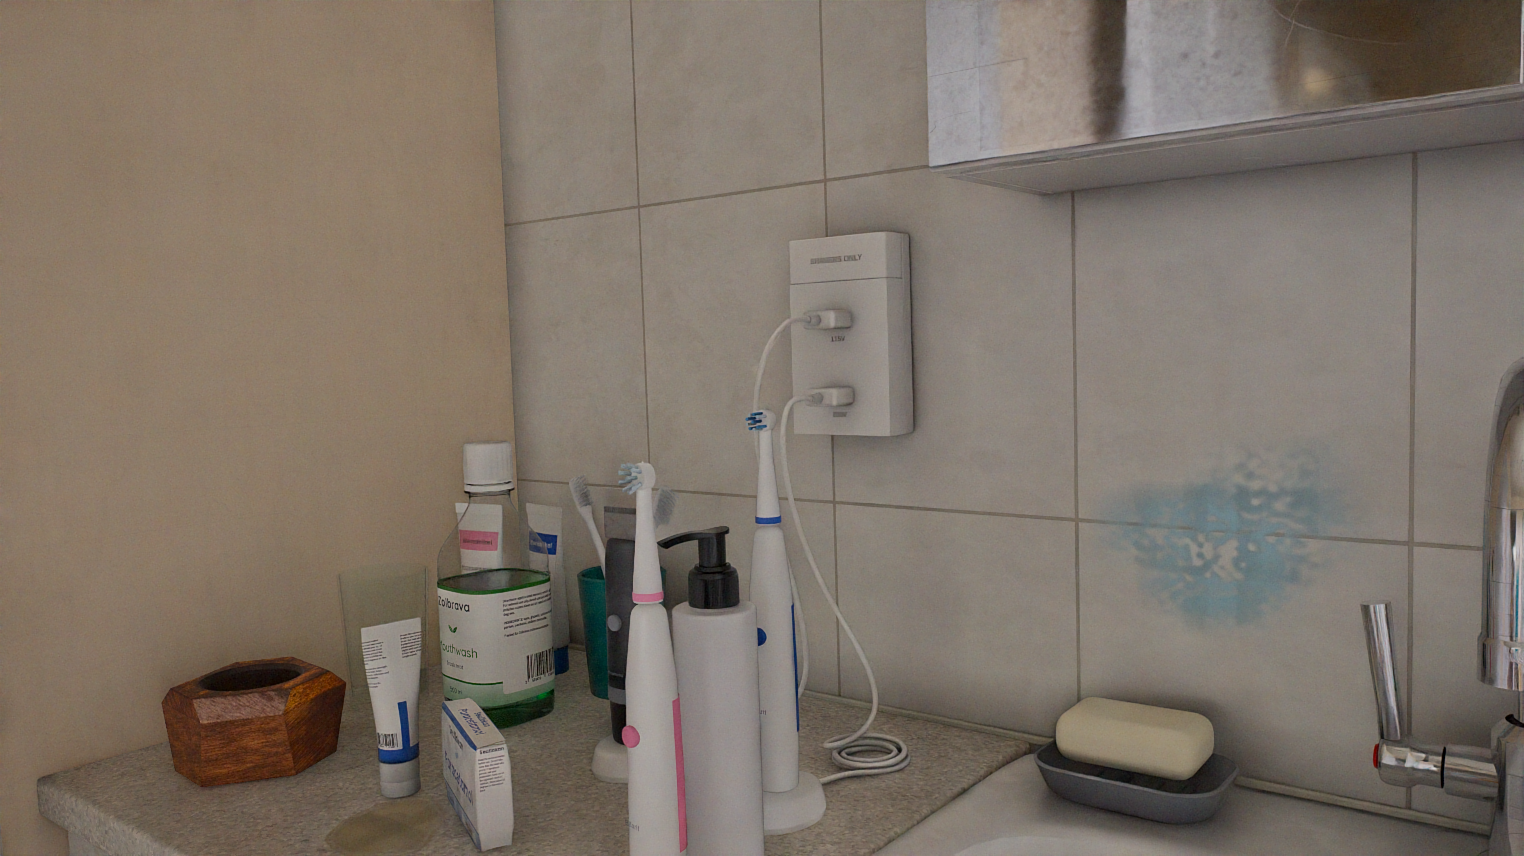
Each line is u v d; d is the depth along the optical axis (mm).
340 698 832
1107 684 771
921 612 857
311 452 962
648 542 560
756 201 922
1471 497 631
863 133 855
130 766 815
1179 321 722
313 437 963
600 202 1032
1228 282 702
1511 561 450
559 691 961
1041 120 606
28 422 795
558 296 1076
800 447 914
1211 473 717
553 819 698
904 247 830
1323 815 668
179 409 876
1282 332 685
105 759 831
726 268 947
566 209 1060
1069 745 694
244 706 767
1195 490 724
